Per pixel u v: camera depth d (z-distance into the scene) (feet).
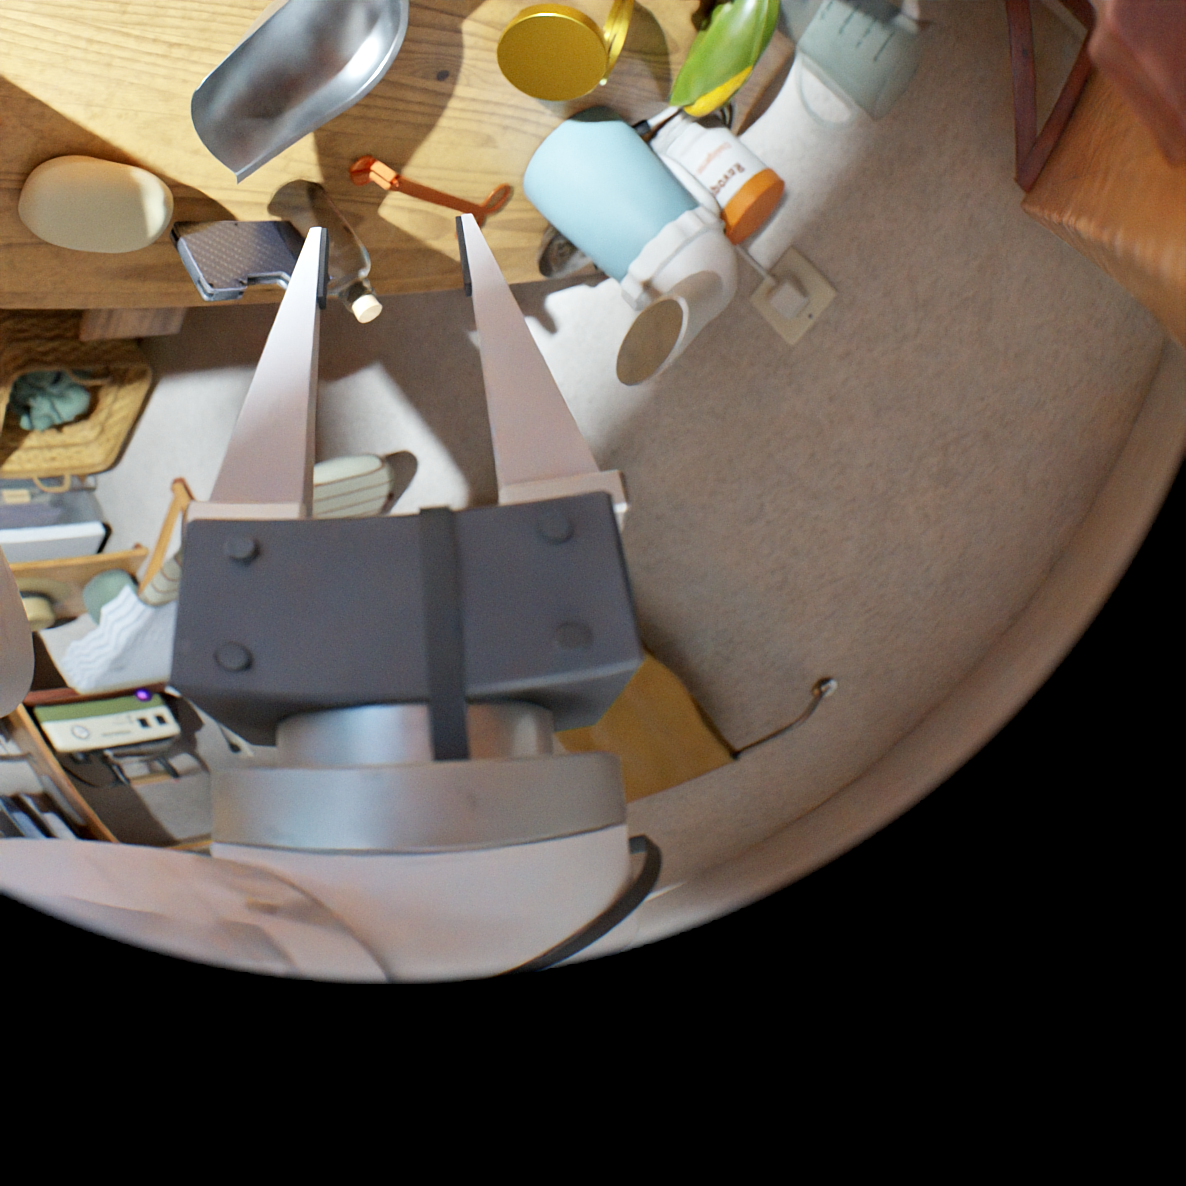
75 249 1.313
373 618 0.378
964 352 2.013
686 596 2.653
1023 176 1.549
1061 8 1.695
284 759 0.324
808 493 2.378
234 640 0.366
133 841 3.857
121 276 1.553
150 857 0.172
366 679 0.341
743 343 2.713
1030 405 1.724
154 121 1.356
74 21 1.145
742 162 2.358
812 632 2.161
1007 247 1.941
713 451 2.724
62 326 5.291
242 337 5.063
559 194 2.012
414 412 3.912
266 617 0.381
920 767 0.808
